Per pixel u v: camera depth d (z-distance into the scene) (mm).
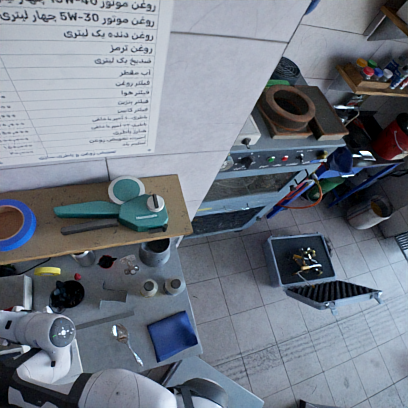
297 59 1263
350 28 1151
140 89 391
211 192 1394
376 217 2179
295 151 1047
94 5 265
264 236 2189
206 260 1979
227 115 508
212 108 479
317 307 1479
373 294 1542
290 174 1450
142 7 281
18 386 477
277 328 1856
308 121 966
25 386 474
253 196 1410
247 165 1011
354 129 1779
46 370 555
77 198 581
